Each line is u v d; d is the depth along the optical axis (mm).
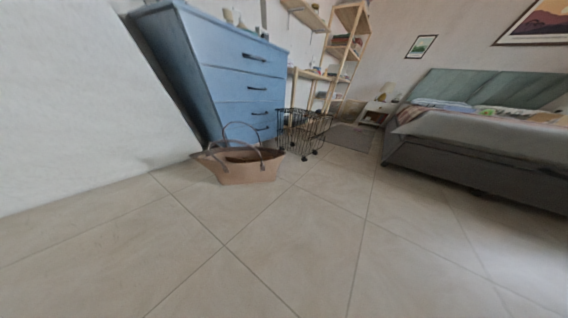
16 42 318
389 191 781
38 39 335
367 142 1535
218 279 359
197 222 491
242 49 551
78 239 404
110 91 463
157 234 440
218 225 489
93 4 364
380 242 501
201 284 347
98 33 391
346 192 730
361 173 924
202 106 655
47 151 429
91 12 368
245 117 764
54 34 346
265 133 1002
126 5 481
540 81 1319
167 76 649
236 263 395
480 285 414
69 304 295
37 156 420
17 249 368
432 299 372
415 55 1666
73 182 508
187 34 405
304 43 1208
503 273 453
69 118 428
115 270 352
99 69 424
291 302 336
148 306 305
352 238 502
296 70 940
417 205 702
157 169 725
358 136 1711
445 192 835
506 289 412
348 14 1359
